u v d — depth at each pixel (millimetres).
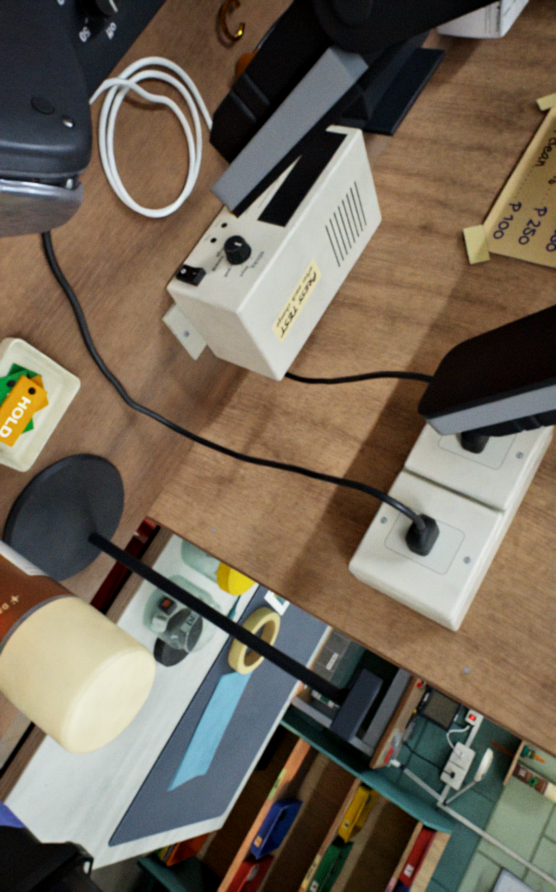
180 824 922
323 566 503
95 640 280
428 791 2581
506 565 461
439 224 614
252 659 881
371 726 2410
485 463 452
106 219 411
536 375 102
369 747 2377
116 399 483
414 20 67
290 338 515
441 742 2747
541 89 648
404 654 457
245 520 542
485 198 610
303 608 500
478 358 122
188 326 516
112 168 393
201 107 439
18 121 214
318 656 2720
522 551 462
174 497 573
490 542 431
